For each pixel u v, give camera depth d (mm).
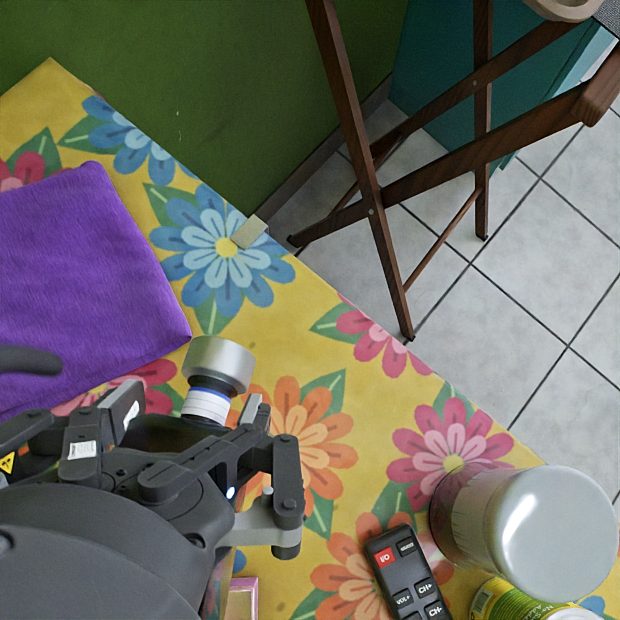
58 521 105
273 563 370
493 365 1244
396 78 1203
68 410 356
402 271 1227
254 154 924
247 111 811
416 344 1211
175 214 388
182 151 742
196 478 164
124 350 358
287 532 159
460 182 1289
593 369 1298
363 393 400
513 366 1254
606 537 284
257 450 200
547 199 1334
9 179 367
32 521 103
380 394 402
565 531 280
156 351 368
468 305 1251
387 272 966
